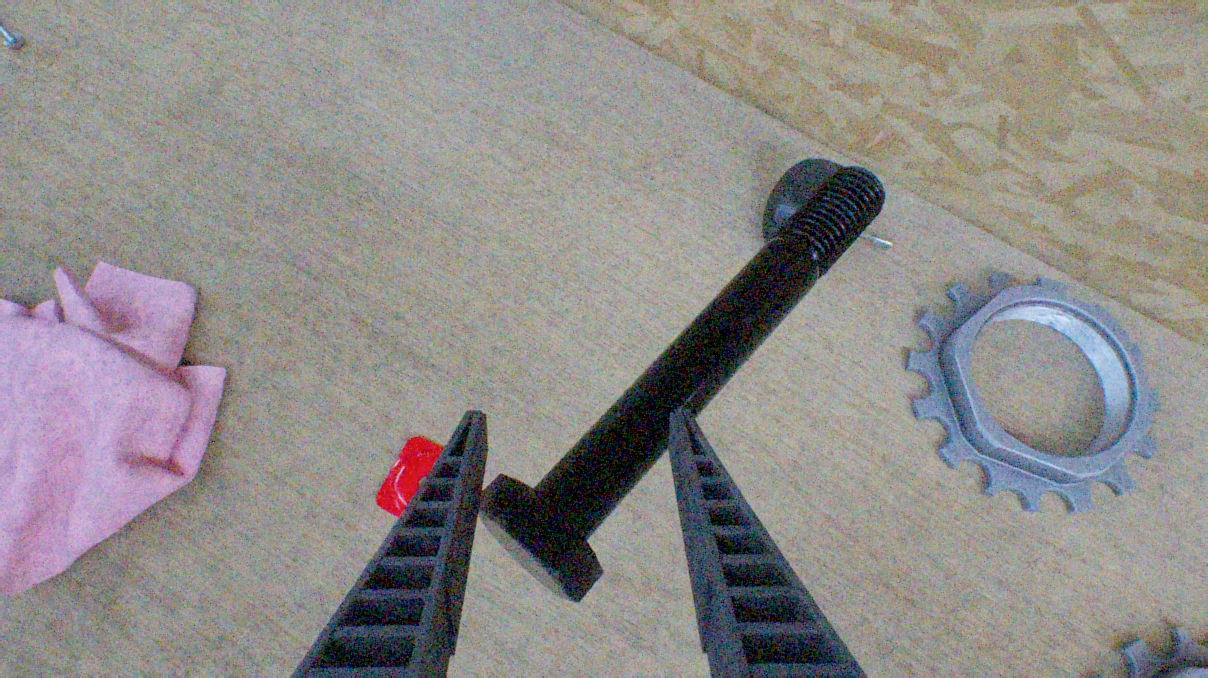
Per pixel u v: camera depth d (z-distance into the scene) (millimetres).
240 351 413
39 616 363
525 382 416
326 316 422
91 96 461
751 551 160
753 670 126
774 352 431
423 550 159
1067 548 403
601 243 448
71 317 385
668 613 380
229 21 485
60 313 409
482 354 420
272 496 388
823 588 389
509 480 199
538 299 433
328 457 396
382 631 133
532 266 440
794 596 142
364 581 144
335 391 408
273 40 482
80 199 437
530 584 381
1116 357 422
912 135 450
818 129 485
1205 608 397
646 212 457
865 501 405
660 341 429
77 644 360
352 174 454
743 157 474
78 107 458
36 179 440
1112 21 343
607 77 488
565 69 489
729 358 216
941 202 479
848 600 388
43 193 437
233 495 387
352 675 125
